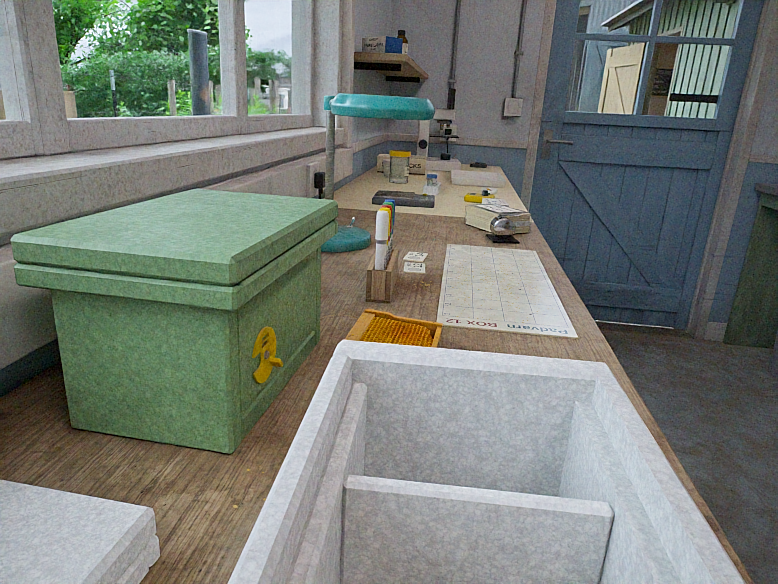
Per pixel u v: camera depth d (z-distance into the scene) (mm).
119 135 791
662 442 499
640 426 239
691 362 2797
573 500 224
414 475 314
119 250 393
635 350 2906
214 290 387
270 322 499
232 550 355
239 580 152
